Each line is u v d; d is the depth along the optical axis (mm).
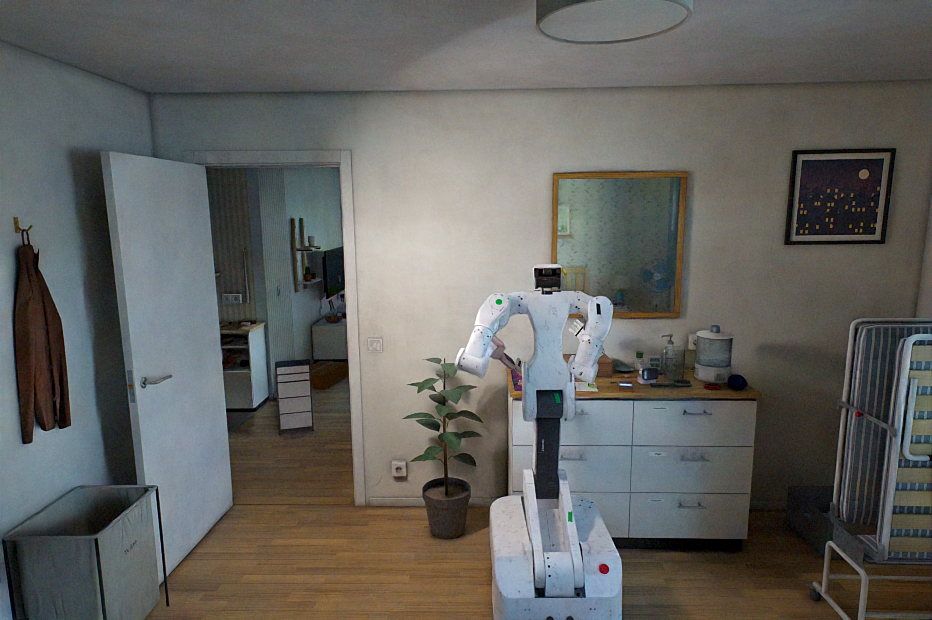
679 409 2882
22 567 2213
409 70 2674
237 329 5075
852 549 2395
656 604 2642
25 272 2269
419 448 3471
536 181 3190
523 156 3170
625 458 2933
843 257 3215
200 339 3164
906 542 2251
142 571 2482
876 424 2422
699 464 2927
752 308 3276
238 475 3968
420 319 3338
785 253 3220
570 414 2523
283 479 3899
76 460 2604
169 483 2880
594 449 2929
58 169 2503
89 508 2578
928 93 3064
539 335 2524
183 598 2720
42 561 2207
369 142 3180
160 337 2799
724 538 2990
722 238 3215
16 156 2284
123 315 2561
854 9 1941
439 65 2587
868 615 2339
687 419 2890
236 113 3173
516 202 3212
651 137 3135
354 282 3300
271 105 3161
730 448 2909
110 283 2838
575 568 2328
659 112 3113
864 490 2473
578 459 2895
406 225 3250
